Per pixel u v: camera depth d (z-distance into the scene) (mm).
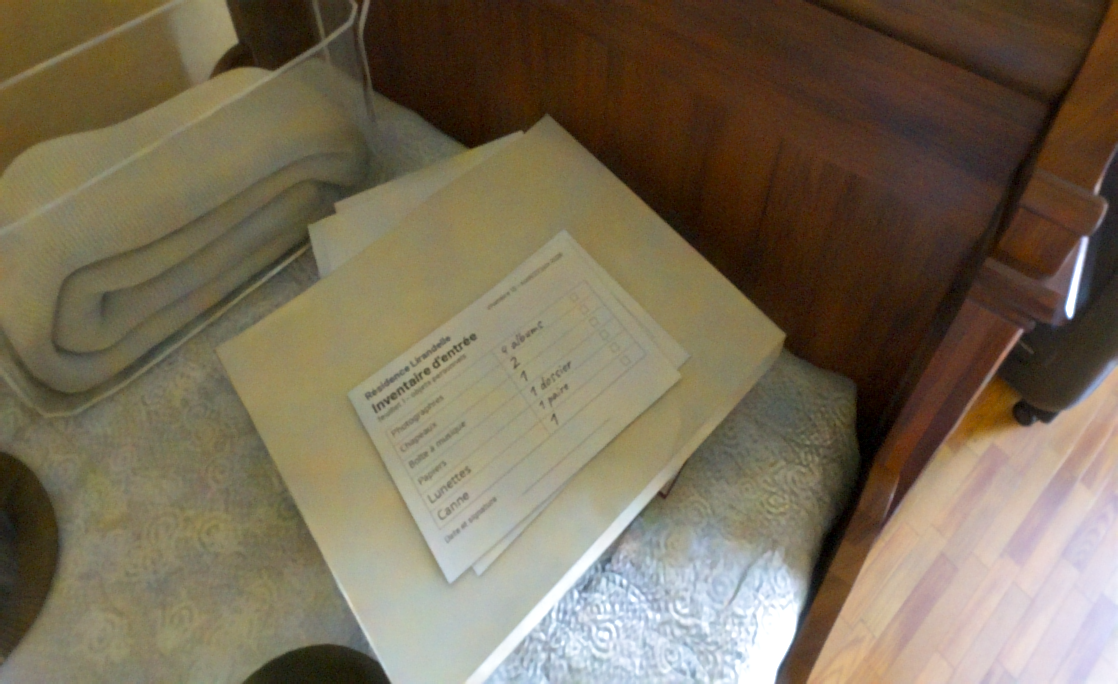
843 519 770
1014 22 522
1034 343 1351
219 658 639
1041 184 480
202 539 702
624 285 775
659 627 662
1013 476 1420
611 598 677
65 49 1170
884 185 668
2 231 628
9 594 664
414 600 594
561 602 674
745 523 723
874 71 612
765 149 746
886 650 1227
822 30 624
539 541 621
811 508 737
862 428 872
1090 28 500
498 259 795
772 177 760
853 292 772
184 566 687
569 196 846
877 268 736
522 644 651
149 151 696
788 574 696
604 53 816
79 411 774
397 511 635
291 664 620
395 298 765
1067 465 1437
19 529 700
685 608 672
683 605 674
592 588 682
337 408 692
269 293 880
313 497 644
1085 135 502
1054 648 1233
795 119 690
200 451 756
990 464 1435
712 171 808
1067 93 507
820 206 740
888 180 662
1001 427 1484
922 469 685
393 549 617
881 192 687
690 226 877
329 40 806
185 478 737
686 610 671
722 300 764
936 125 604
